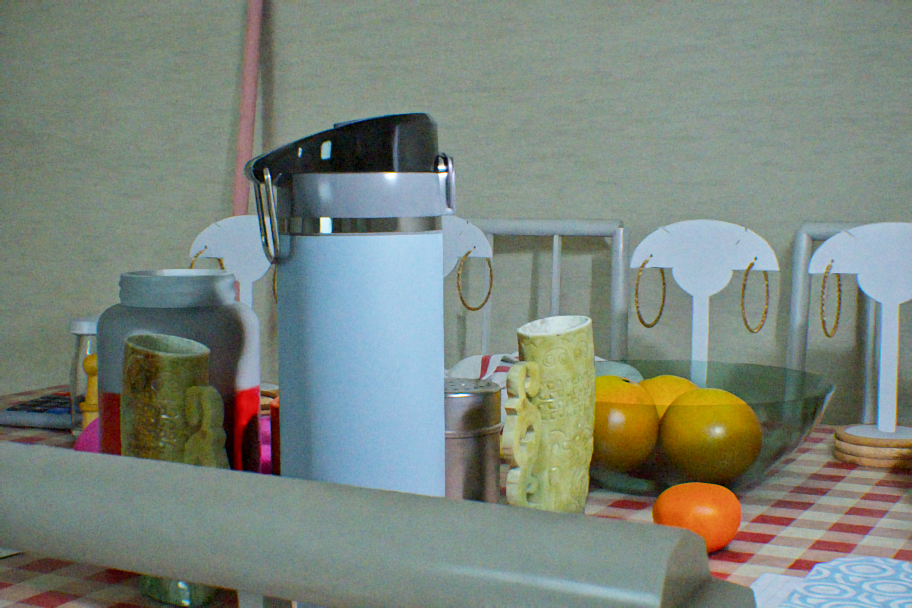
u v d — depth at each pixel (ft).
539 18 6.223
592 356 2.888
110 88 7.334
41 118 7.562
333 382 2.172
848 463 3.719
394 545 0.754
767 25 5.773
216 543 0.808
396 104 6.581
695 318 4.025
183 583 2.493
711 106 5.906
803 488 3.424
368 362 2.166
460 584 0.729
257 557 0.794
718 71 5.880
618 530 0.712
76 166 7.480
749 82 5.826
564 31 6.174
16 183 7.680
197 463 2.471
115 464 0.879
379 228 2.153
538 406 2.791
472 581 0.726
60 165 7.529
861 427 3.842
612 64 6.087
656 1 5.976
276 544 0.789
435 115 6.493
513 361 4.126
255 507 0.803
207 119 7.073
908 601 2.443
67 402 4.418
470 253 4.619
